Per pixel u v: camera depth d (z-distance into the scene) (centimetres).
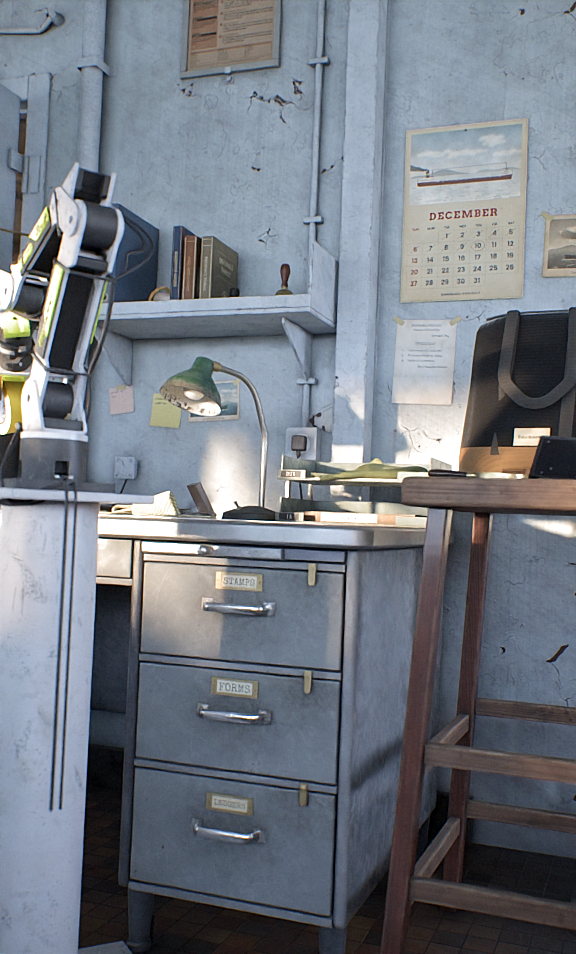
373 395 239.2
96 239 128.7
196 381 207.2
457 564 230.1
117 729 259.1
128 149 268.3
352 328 234.2
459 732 174.3
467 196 233.9
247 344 252.3
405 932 142.7
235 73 258.1
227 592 157.8
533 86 230.4
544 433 170.2
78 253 129.9
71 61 276.5
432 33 239.8
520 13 232.5
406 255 238.4
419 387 235.7
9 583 130.4
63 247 131.1
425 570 145.8
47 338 133.1
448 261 234.6
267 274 251.5
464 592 229.1
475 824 225.2
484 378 179.7
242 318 230.2
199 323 238.2
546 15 230.3
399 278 239.1
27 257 140.7
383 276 240.6
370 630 158.0
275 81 253.9
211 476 253.7
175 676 160.2
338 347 235.2
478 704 183.3
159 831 159.6
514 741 223.2
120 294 242.8
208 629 158.6
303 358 239.5
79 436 134.8
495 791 224.0
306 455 240.7
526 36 231.6
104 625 243.5
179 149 262.7
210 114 260.0
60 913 129.8
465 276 233.0
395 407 237.6
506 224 230.3
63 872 130.1
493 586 226.9
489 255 231.2
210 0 261.4
